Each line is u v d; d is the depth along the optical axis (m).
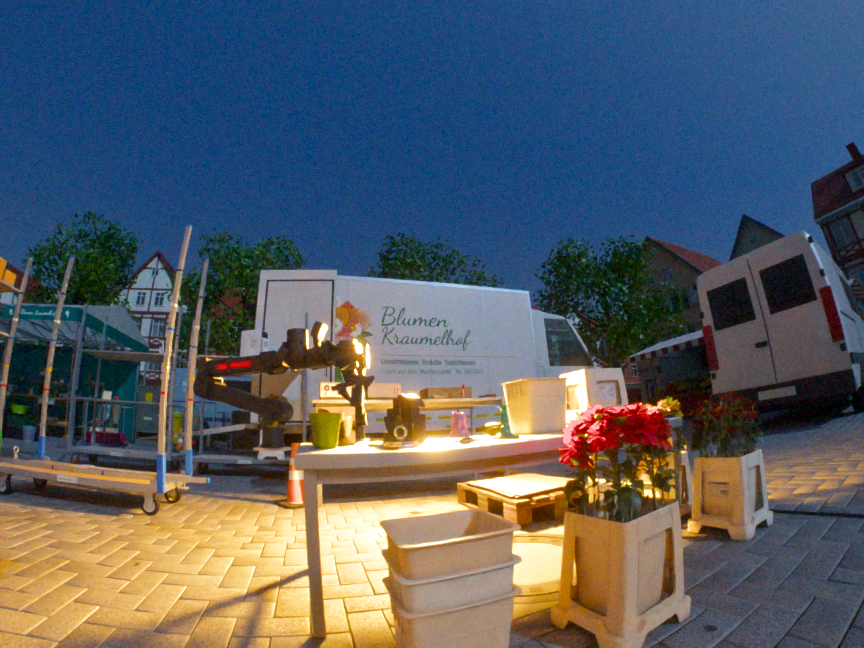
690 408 8.938
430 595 0.559
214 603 0.845
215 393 0.958
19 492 1.476
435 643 0.536
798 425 3.092
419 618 0.540
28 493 1.509
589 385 1.457
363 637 0.751
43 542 0.940
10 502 1.257
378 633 0.774
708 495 1.146
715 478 1.125
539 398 1.402
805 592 0.509
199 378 0.958
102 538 1.167
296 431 4.392
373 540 1.604
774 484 1.400
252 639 0.692
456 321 5.461
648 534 0.657
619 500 0.686
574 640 0.654
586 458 0.798
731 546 0.911
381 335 5.063
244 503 2.283
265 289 4.663
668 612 0.596
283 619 0.815
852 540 0.610
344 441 1.250
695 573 0.819
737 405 1.223
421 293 5.414
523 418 1.410
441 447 0.999
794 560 0.667
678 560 0.667
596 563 0.710
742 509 0.962
